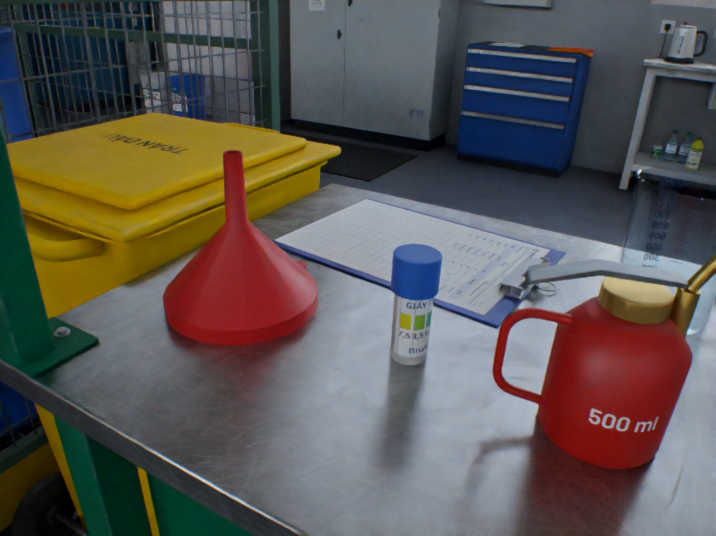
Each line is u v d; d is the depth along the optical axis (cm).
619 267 37.3
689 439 42.3
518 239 75.9
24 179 80.7
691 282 36.6
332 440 41.3
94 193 72.0
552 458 40.3
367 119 462.1
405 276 45.8
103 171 78.6
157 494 60.8
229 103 478.0
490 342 53.7
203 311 51.8
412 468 39.1
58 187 75.8
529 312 39.7
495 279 64.8
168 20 477.5
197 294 52.6
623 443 38.0
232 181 52.0
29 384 46.6
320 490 37.1
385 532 34.3
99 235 68.3
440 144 469.7
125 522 59.9
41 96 544.7
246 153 89.2
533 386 47.8
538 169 404.5
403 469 39.0
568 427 39.7
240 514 36.7
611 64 391.2
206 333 51.5
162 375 47.4
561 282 65.5
